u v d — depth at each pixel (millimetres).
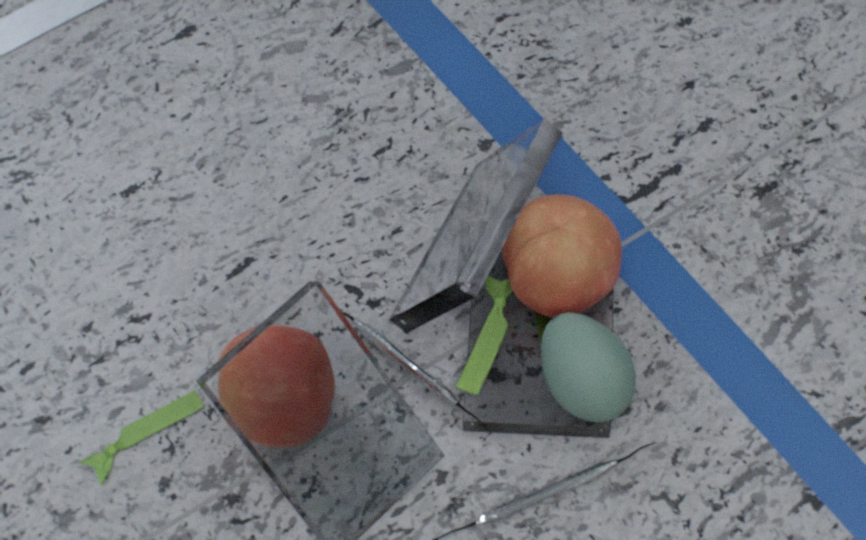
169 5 1300
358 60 1261
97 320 1127
